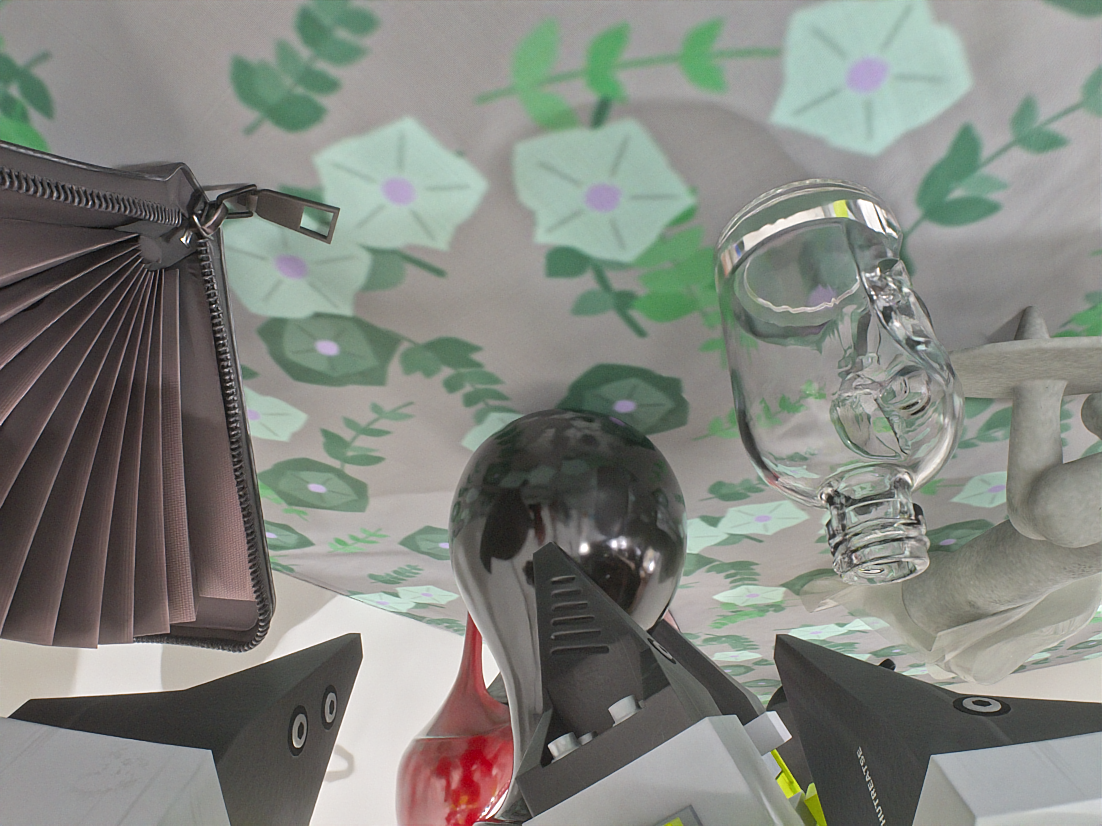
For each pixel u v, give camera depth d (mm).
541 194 146
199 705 90
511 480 185
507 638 180
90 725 80
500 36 115
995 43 105
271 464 265
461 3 110
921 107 119
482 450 203
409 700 428
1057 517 147
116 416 128
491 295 175
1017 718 77
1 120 128
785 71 117
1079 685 547
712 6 107
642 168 138
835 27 108
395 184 145
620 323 182
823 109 123
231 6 110
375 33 115
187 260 148
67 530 113
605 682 138
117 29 112
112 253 126
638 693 135
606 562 174
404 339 192
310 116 130
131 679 294
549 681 144
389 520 307
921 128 123
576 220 152
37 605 106
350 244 161
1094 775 62
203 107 128
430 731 273
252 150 138
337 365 205
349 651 129
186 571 149
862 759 88
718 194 143
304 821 100
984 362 147
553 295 174
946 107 118
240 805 80
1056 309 163
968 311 168
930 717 82
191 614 149
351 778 373
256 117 130
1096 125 115
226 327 156
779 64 116
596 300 175
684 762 105
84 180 107
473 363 201
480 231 156
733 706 203
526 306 178
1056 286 156
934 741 76
